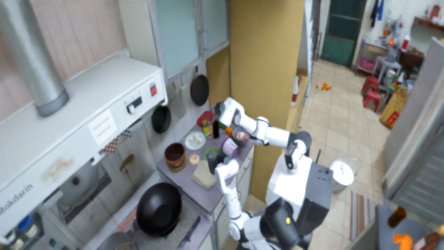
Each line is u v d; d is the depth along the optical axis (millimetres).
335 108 3173
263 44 1216
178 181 1291
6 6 331
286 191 717
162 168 1386
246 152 1448
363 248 1143
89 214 969
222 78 1608
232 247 1682
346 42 4397
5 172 328
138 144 1215
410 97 1740
